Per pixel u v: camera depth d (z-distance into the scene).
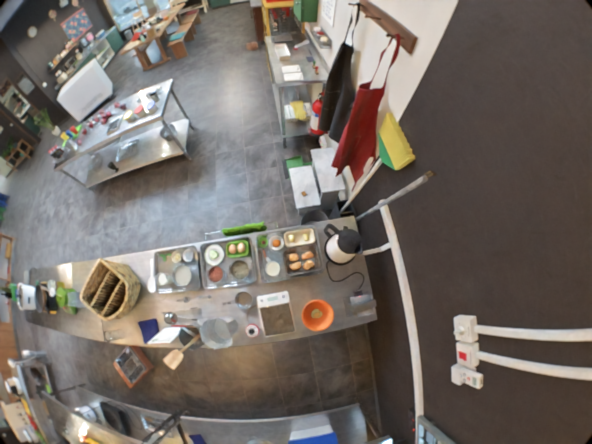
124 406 1.191
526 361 0.243
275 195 2.111
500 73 0.258
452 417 0.480
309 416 1.305
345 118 1.340
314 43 1.552
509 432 0.176
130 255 1.120
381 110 0.894
